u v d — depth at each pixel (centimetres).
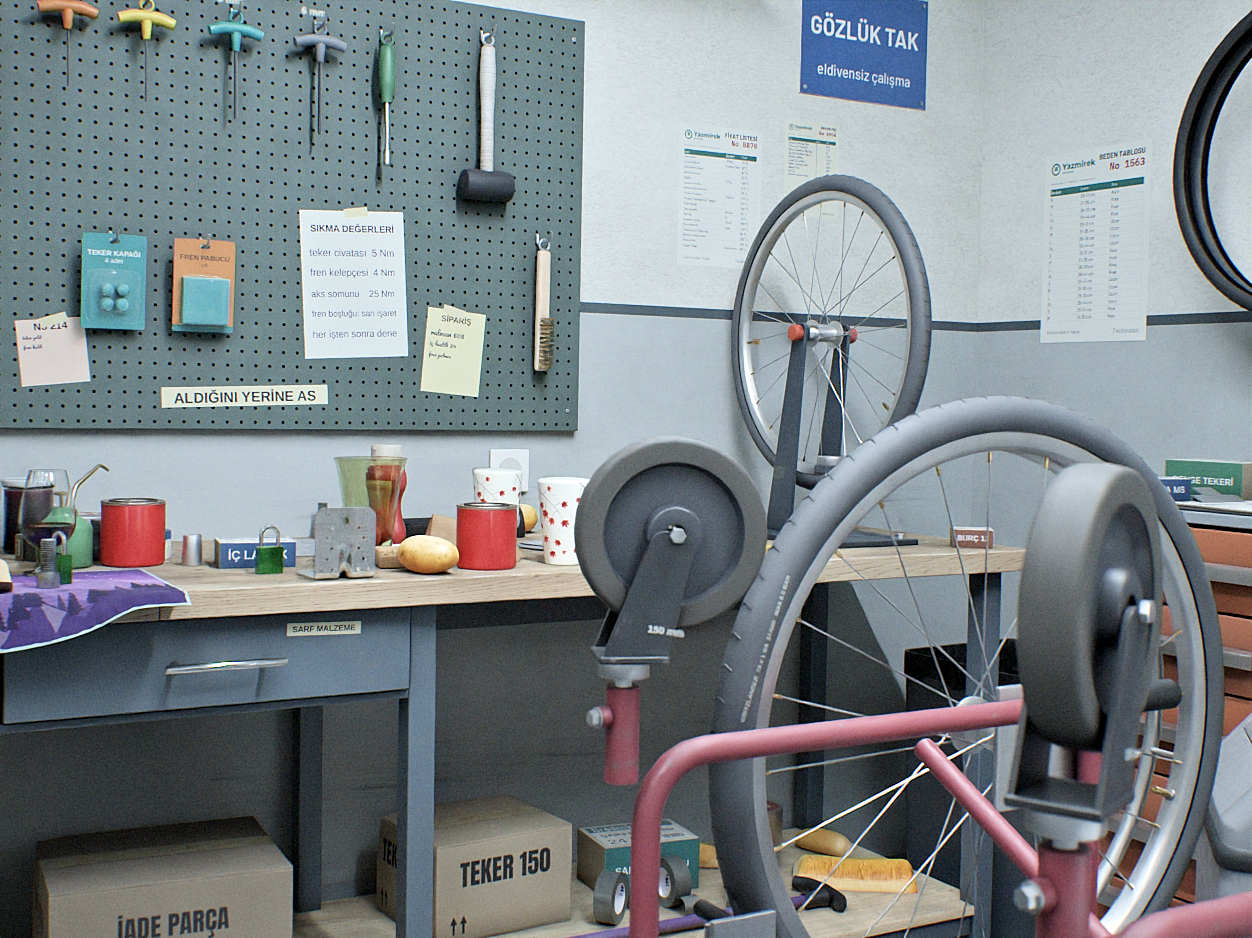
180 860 232.4
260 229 268.4
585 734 309.0
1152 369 311.4
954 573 270.6
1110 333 321.0
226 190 265.1
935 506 353.1
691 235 316.0
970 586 284.1
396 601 217.6
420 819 226.2
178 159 260.7
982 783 282.9
